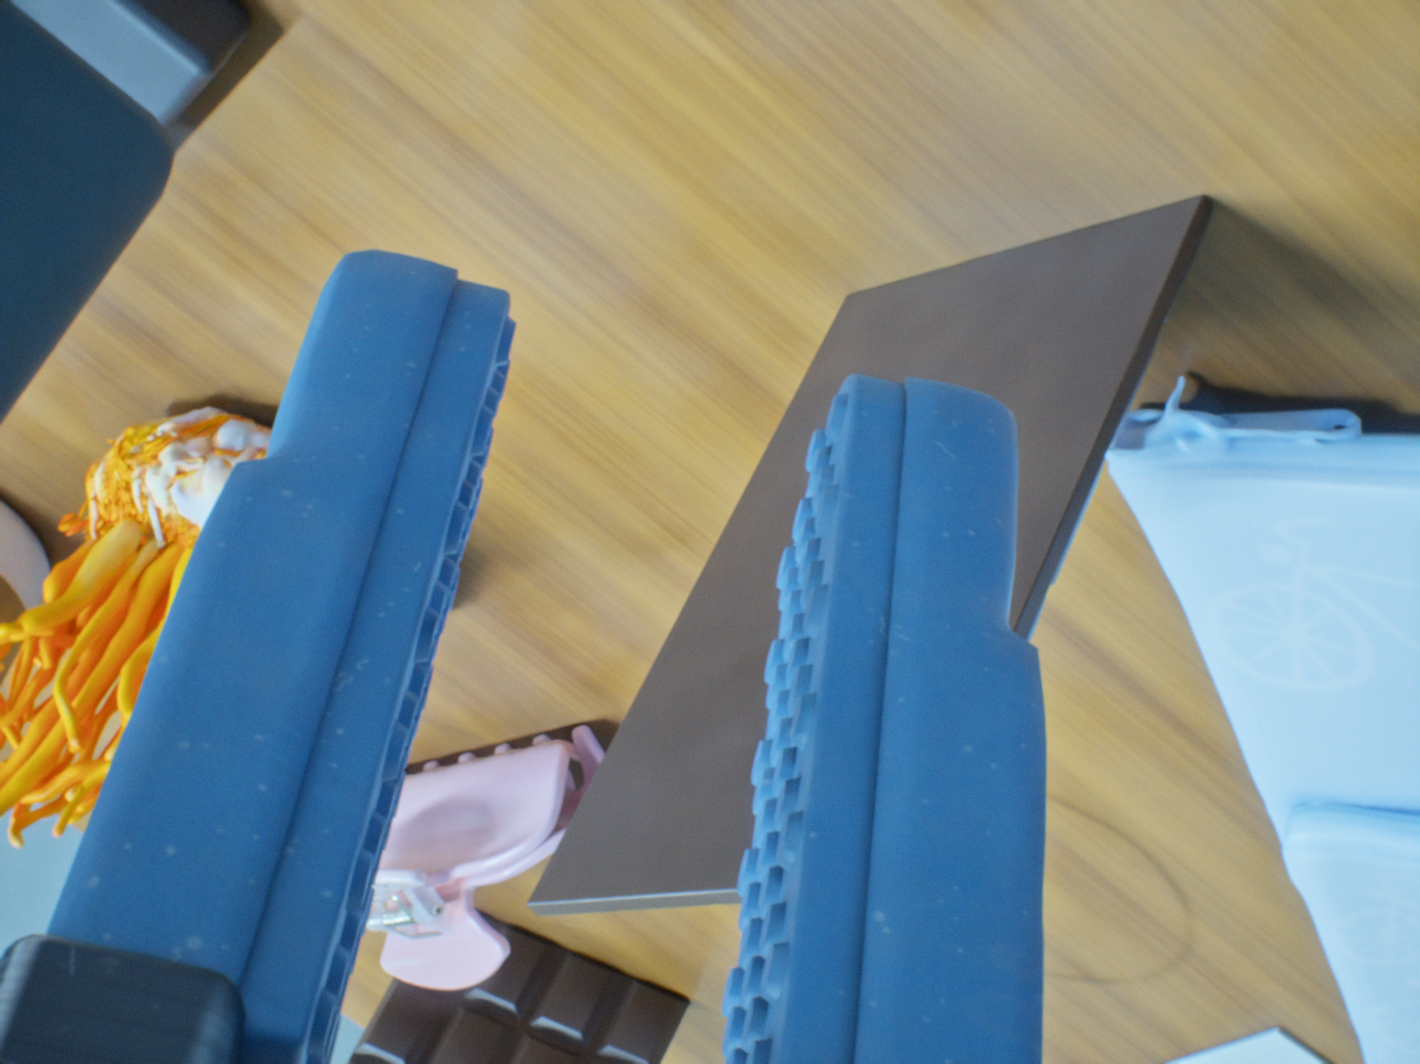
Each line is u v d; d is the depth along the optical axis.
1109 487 0.439
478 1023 0.654
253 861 0.119
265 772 0.123
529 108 0.424
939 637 0.140
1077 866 0.537
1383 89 0.351
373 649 0.131
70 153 0.304
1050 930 0.561
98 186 0.304
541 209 0.443
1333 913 0.476
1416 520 0.394
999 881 0.128
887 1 0.375
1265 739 0.456
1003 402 0.374
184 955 0.114
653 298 0.449
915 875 0.127
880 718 0.136
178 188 0.481
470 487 0.147
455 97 0.430
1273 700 0.445
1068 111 0.377
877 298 0.420
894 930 0.124
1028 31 0.369
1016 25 0.369
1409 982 0.487
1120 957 0.558
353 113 0.444
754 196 0.419
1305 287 0.385
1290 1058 0.559
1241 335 0.398
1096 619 0.469
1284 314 0.391
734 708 0.364
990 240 0.404
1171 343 0.406
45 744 0.506
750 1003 0.129
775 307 0.438
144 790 0.121
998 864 0.129
